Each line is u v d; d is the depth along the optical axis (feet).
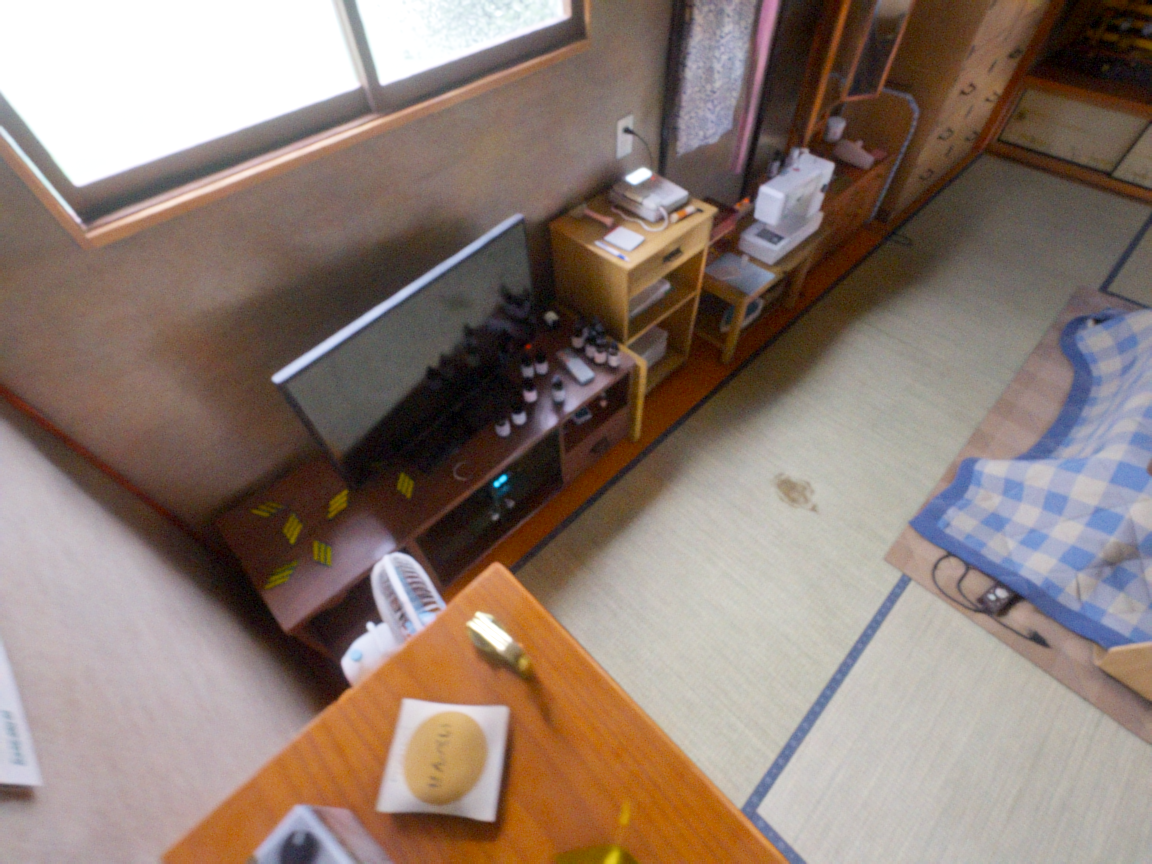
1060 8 9.100
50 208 2.973
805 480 6.448
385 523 4.590
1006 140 10.867
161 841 1.801
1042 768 4.657
